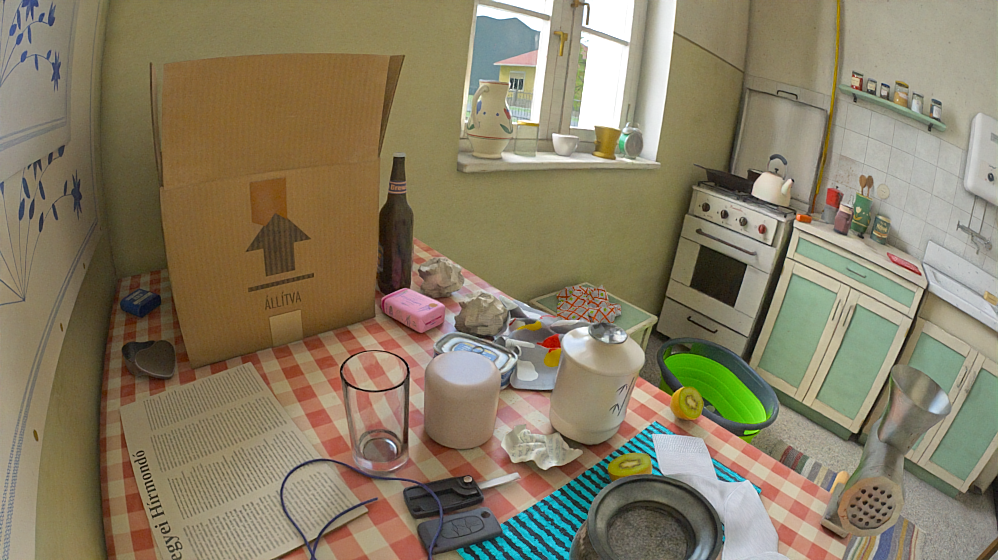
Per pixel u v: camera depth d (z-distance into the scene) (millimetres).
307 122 494
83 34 345
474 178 1242
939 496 1050
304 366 554
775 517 372
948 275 1337
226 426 419
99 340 474
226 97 406
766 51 1959
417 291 793
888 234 1635
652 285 2188
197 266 462
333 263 601
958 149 1173
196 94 378
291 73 447
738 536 350
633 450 474
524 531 365
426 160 1122
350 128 539
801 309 1658
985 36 812
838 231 1551
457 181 1210
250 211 489
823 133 1792
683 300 2112
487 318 657
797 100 1833
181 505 305
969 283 1225
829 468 1379
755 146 2127
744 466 451
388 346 626
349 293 639
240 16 679
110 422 364
